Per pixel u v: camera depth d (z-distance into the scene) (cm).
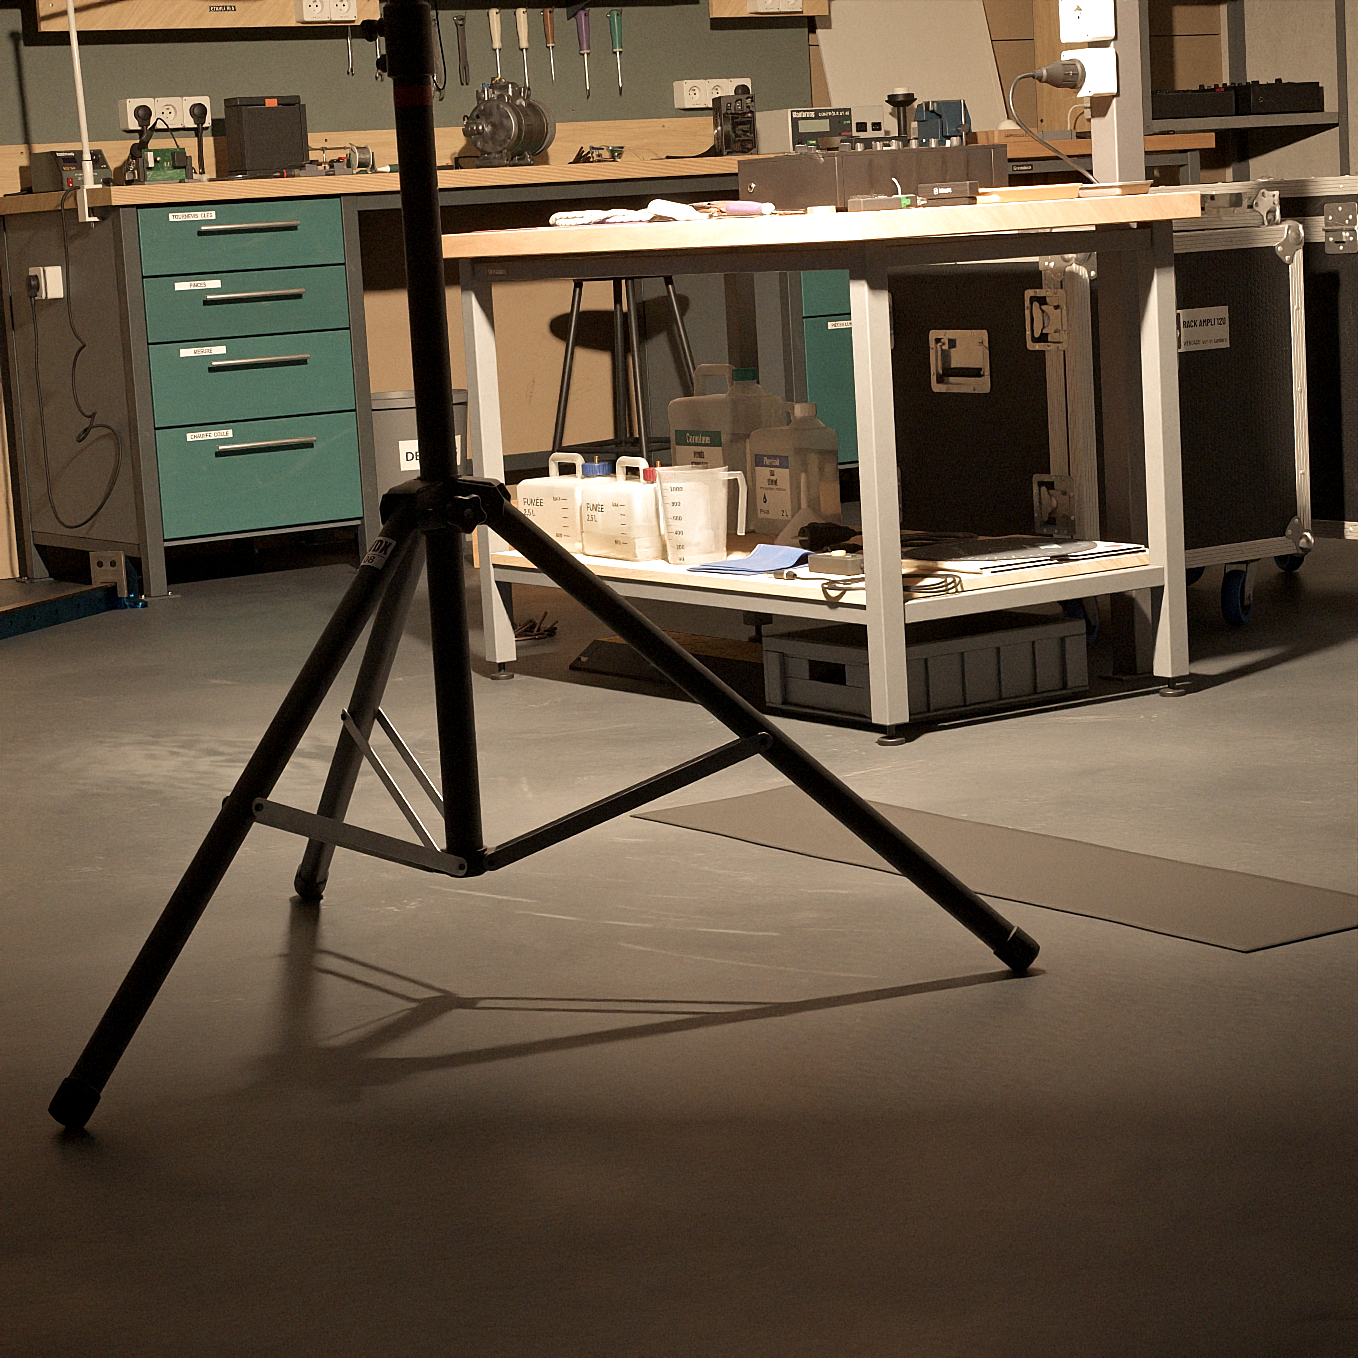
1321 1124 269.8
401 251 834.0
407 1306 237.9
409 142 322.0
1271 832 391.1
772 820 416.5
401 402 767.1
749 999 324.0
